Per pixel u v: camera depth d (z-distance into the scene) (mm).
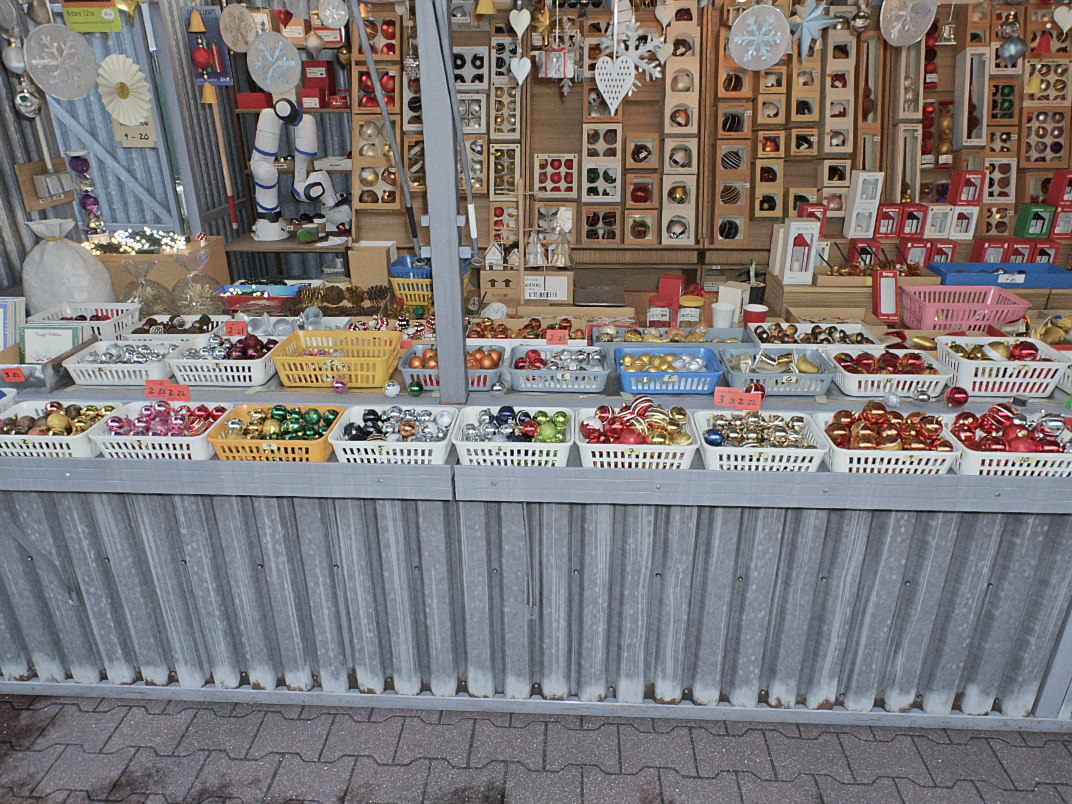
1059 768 1961
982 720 2060
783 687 2056
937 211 2438
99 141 3503
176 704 2182
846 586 1913
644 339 2034
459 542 1928
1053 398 1770
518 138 3679
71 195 2675
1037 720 2050
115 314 2231
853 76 3543
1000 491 1470
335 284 2589
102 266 2339
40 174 2496
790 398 1781
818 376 1758
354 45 3656
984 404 1744
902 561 1871
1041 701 2026
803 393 1791
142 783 1938
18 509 1948
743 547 1899
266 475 1544
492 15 3726
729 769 1966
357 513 1897
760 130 3664
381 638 2082
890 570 1885
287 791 1914
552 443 1513
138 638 2106
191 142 3631
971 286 2279
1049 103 3542
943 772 1953
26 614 2091
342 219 3945
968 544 1849
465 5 3679
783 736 2061
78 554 1998
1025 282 2281
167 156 3463
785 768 1967
